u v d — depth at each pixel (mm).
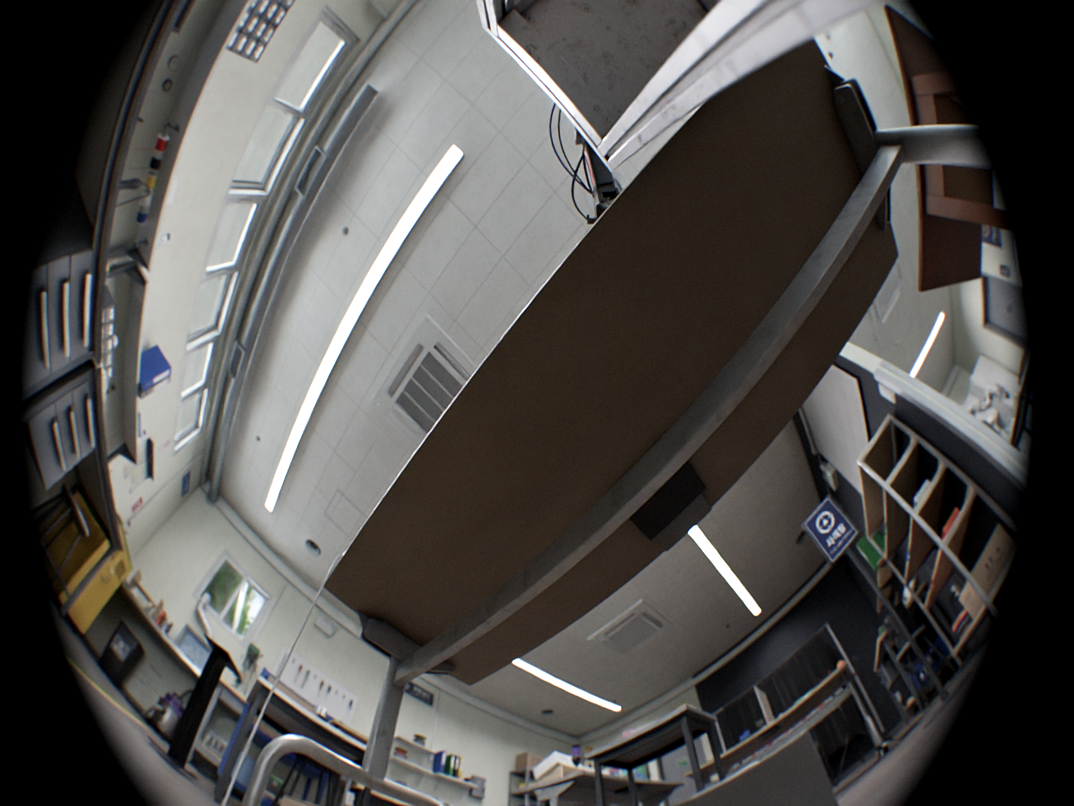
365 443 3070
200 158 1128
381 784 521
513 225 2421
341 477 3217
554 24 374
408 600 824
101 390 681
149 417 1698
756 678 3713
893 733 1392
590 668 4388
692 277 539
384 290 2582
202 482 3167
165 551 2311
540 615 832
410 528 731
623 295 554
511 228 2429
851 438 1783
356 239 2430
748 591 3902
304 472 3216
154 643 1638
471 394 618
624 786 1629
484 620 630
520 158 2245
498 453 660
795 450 3092
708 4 325
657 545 747
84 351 529
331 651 3542
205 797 407
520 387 613
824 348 572
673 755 3961
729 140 449
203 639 2170
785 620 3892
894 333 2549
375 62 1918
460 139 2189
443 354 2763
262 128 2006
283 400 2923
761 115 424
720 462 668
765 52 104
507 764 4142
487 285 2579
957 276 470
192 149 1029
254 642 2744
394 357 2778
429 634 878
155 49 287
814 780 97
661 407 624
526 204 2366
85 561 769
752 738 1511
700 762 3533
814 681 2782
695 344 581
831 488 2737
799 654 3222
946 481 785
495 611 621
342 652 3660
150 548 2135
